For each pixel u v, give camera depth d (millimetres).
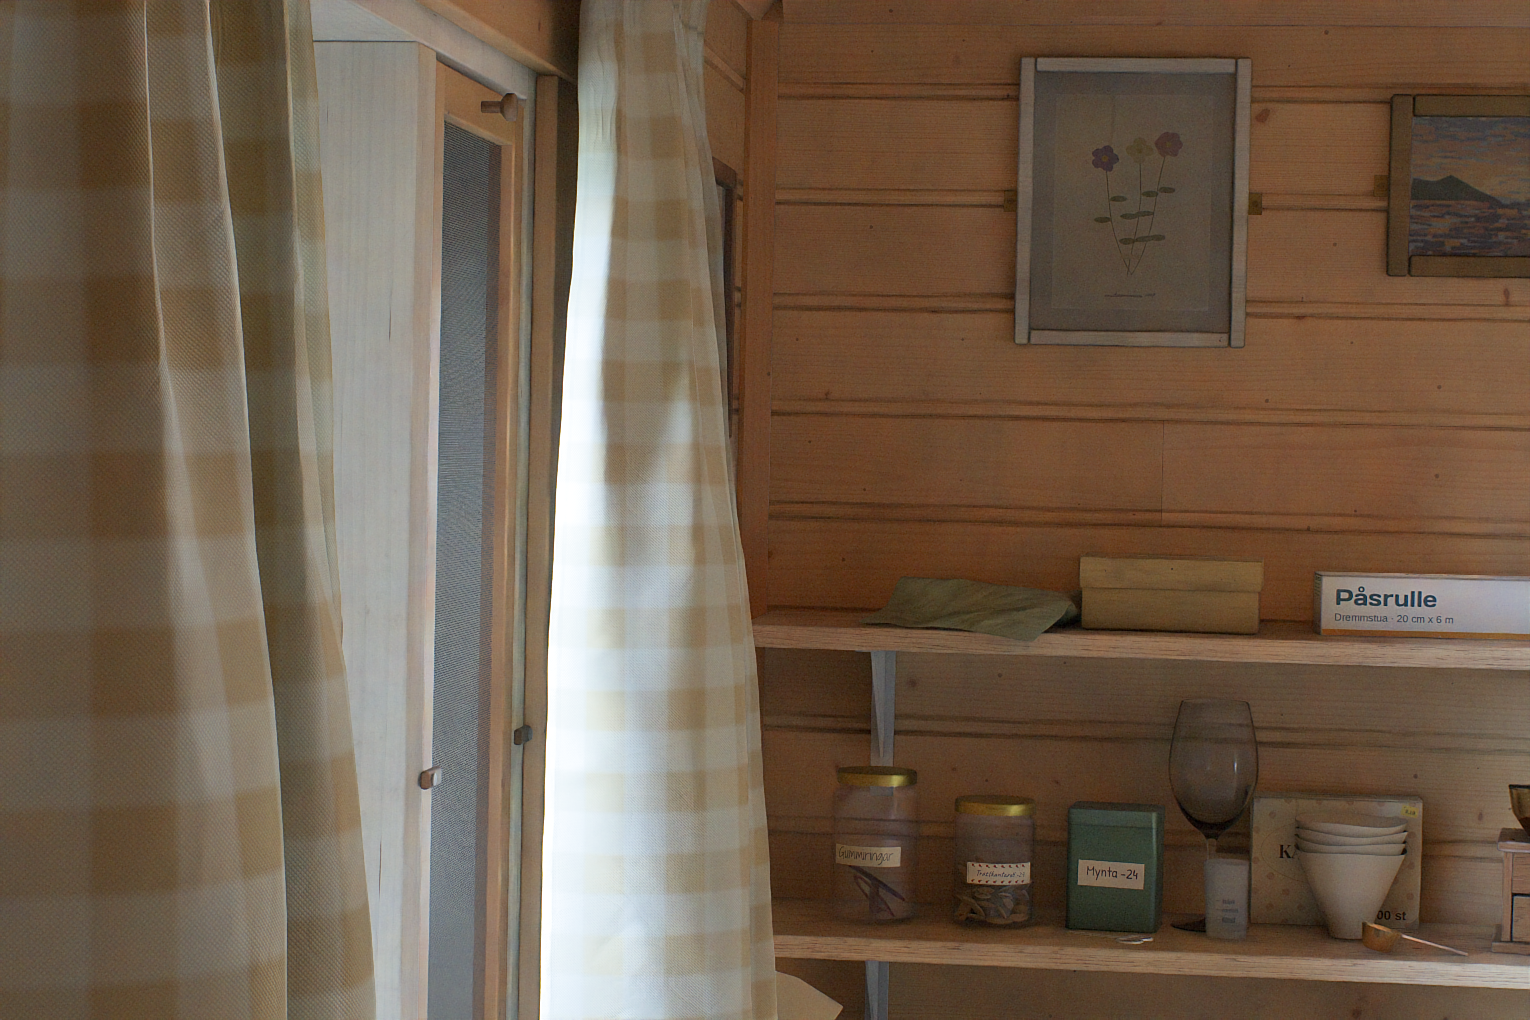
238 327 1025
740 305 3242
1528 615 3003
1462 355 3157
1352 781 3179
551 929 2083
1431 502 3164
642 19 2096
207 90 1018
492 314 2086
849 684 3242
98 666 957
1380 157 3162
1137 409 3199
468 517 2008
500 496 2088
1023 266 3193
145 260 967
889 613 3035
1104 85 3188
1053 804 3218
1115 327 3192
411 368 1805
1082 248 3194
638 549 2068
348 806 1106
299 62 1198
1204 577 3001
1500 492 3155
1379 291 3166
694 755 2079
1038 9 3184
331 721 1094
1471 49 3149
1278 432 3181
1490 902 3164
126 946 959
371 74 1804
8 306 959
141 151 968
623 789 2068
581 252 2072
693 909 2081
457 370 2122
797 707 3249
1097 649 2960
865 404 3234
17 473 957
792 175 3238
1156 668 3201
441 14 1833
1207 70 3166
